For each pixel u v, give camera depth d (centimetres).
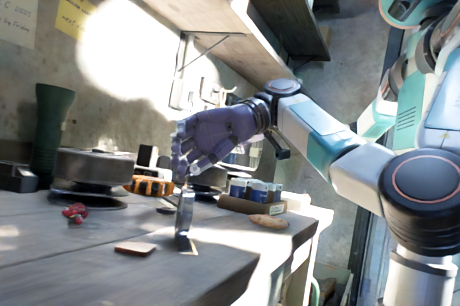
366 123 113.5
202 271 32.8
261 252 43.0
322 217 85.9
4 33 65.3
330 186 225.6
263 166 214.4
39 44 71.5
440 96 46.7
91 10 81.3
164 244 39.5
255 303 53.0
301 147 55.8
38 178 56.9
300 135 55.1
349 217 220.4
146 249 34.8
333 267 203.3
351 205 220.3
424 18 79.4
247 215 68.6
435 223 36.5
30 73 70.7
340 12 230.1
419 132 44.4
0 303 22.0
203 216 59.8
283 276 73.0
